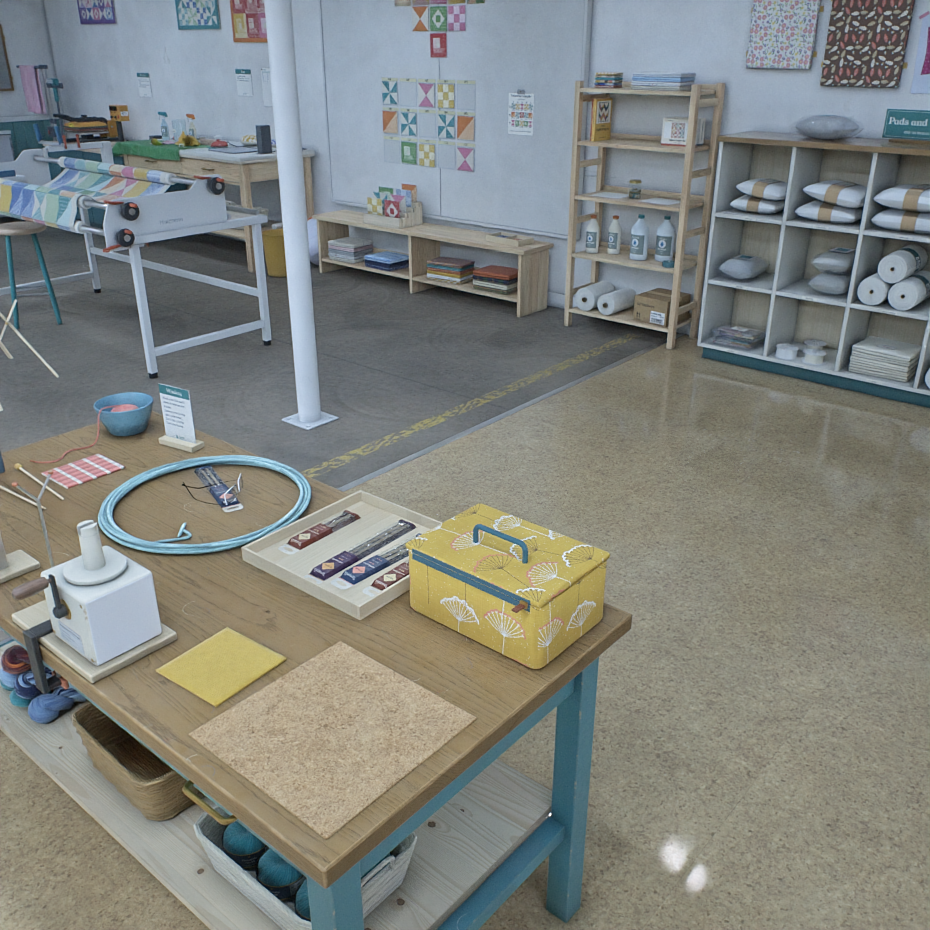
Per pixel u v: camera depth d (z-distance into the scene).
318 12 7.044
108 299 6.646
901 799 2.270
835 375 4.963
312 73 7.296
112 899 2.001
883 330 5.064
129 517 2.002
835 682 2.685
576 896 1.949
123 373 5.168
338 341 5.727
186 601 1.702
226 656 1.542
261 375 5.141
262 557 1.789
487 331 5.931
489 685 1.482
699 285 5.650
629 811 2.233
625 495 3.789
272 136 7.845
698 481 3.912
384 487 3.853
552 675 1.505
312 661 1.533
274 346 5.630
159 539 1.913
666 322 5.587
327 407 4.694
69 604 1.481
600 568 1.582
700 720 2.533
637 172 5.745
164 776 1.762
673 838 2.158
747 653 2.811
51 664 1.567
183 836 1.793
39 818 2.209
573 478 3.936
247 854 1.679
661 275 5.870
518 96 6.066
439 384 5.012
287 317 6.222
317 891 1.271
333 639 1.595
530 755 2.408
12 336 5.810
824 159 4.974
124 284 7.057
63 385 4.986
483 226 6.677
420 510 3.665
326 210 7.707
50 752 2.004
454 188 6.671
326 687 1.471
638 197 5.544
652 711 2.567
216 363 5.331
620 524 3.562
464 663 1.534
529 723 1.596
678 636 2.891
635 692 2.642
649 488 3.849
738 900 2.002
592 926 1.942
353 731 1.378
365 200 7.299
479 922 1.663
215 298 6.678
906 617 2.989
